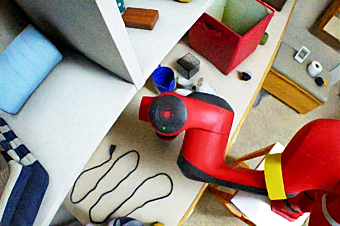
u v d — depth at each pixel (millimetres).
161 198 712
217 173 330
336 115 1724
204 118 329
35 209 193
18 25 269
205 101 345
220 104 344
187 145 364
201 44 827
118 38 170
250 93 840
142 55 276
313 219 437
